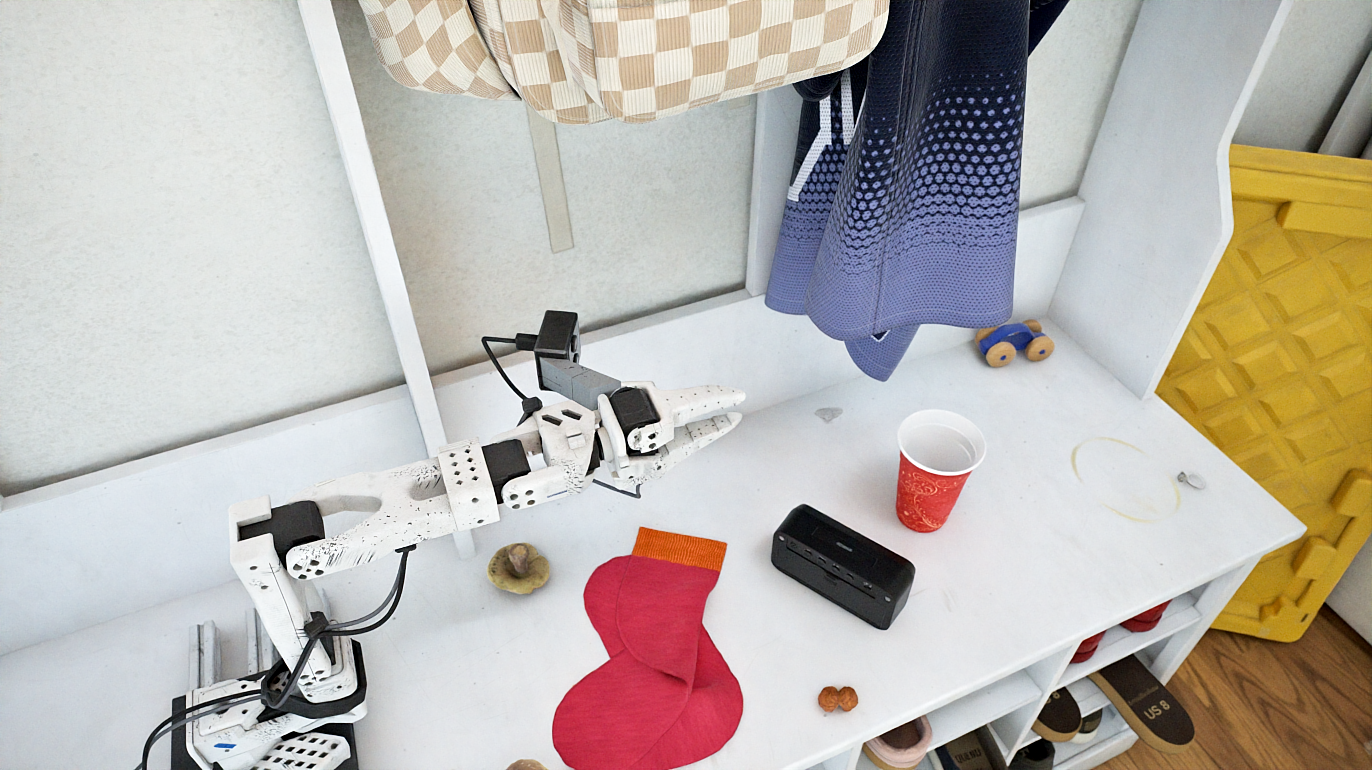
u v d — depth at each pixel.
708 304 0.887
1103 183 0.987
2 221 0.597
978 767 1.012
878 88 0.575
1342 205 0.983
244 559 0.540
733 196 0.840
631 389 0.619
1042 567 0.867
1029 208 1.027
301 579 0.560
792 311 0.846
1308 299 1.071
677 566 0.864
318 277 0.719
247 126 0.623
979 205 0.670
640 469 0.617
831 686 0.763
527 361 0.829
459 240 0.751
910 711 0.764
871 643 0.809
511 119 0.700
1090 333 1.070
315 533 0.562
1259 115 1.093
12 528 0.718
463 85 0.545
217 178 0.637
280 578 0.560
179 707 0.736
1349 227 0.995
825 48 0.507
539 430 0.616
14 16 0.528
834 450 0.973
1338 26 1.044
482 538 0.891
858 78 0.679
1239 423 1.187
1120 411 1.015
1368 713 1.294
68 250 0.626
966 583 0.854
